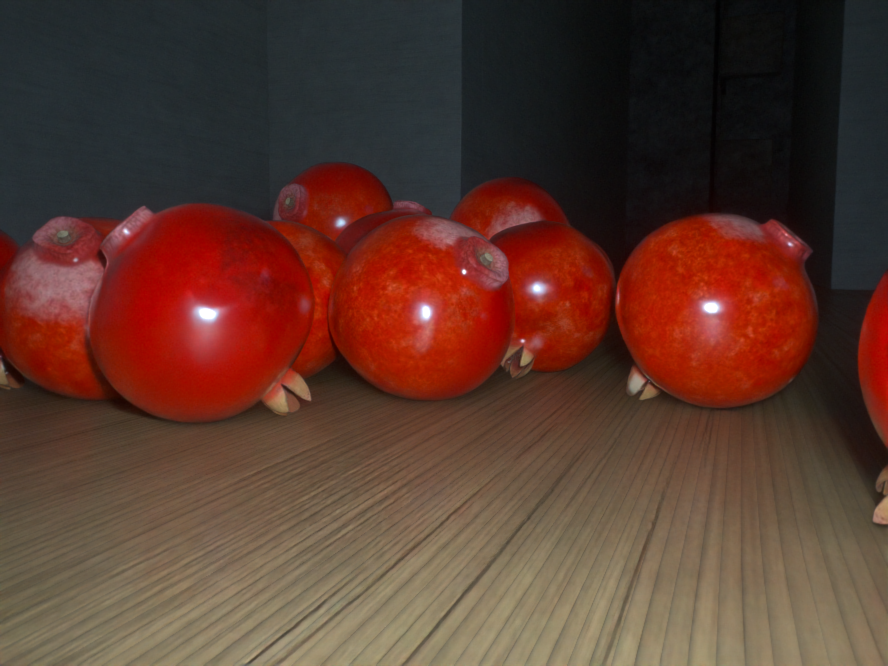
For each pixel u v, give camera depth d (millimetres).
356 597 154
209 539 186
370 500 217
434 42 1773
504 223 496
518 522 199
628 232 4256
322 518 201
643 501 217
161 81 1582
